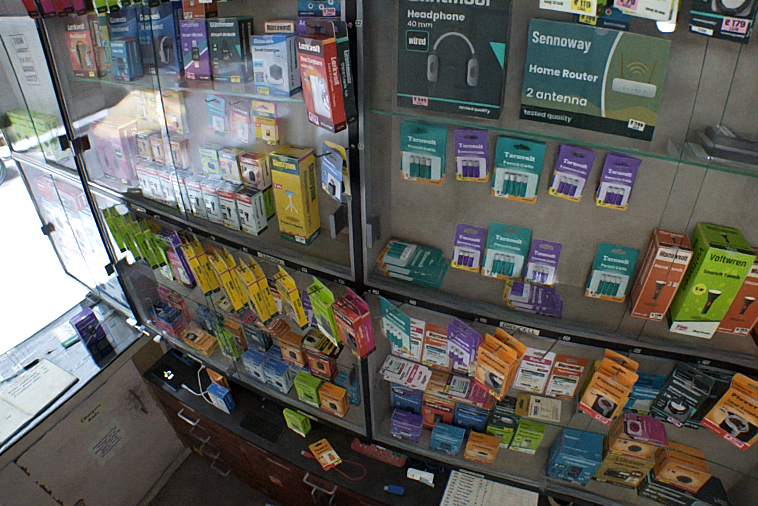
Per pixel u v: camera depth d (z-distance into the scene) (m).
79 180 1.146
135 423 1.407
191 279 0.973
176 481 1.624
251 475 1.471
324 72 0.549
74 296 3.045
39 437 1.057
